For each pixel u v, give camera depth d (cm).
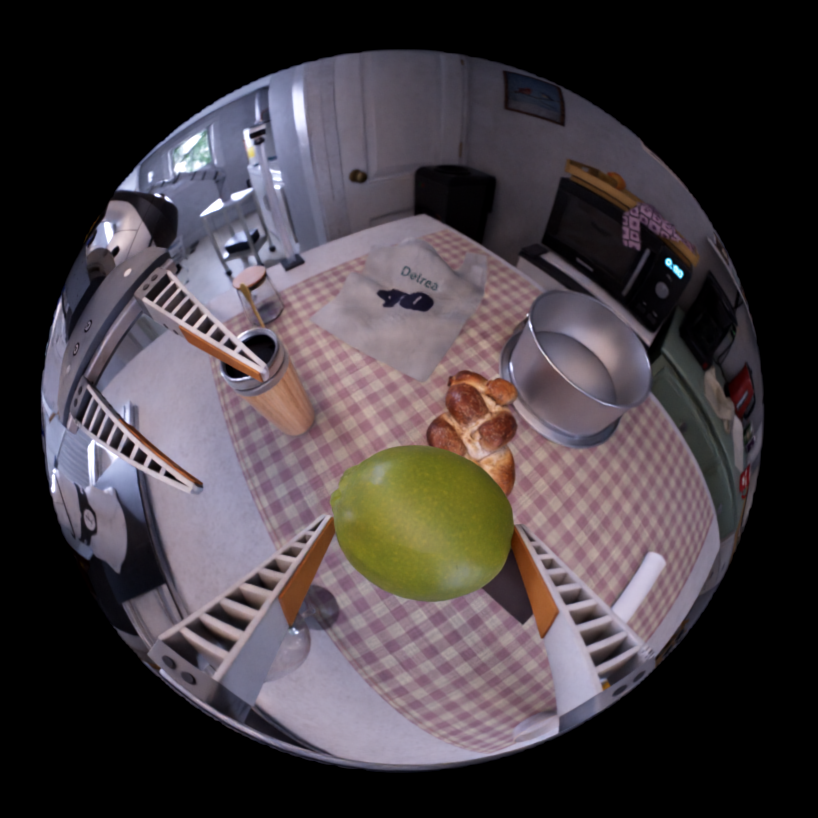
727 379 47.9
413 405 45.4
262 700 20.8
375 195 102.4
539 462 40.4
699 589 20.3
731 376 45.9
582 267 64.2
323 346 51.8
